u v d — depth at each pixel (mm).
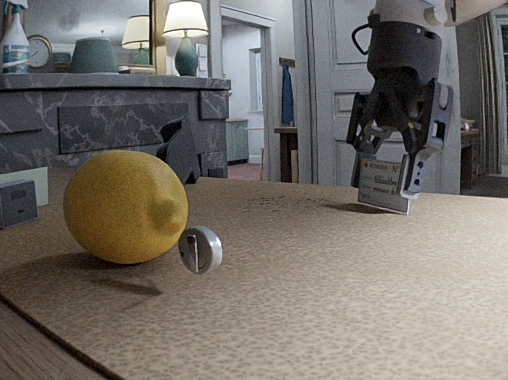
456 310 183
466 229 321
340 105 2877
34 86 1140
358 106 461
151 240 250
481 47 5597
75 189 255
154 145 1591
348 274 245
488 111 5660
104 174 249
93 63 1369
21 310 199
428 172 2628
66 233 359
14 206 388
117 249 249
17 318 196
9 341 171
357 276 241
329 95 2900
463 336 158
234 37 8700
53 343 173
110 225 242
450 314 180
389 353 154
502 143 5920
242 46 8612
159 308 207
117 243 245
